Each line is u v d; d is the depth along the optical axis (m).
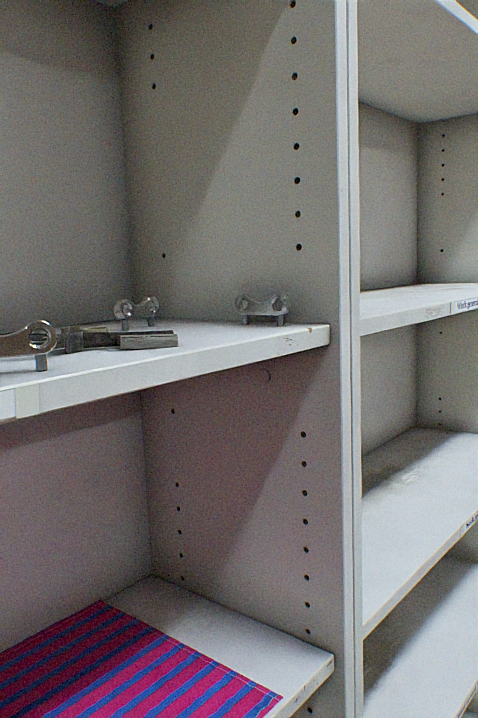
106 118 0.642
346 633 0.565
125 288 0.678
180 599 0.675
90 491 0.659
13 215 0.568
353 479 0.556
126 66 0.641
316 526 0.566
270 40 0.523
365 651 1.018
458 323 1.251
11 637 0.596
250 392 0.595
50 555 0.625
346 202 0.512
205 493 0.657
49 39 0.584
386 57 0.825
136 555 0.718
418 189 1.265
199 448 0.653
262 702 0.510
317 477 0.557
